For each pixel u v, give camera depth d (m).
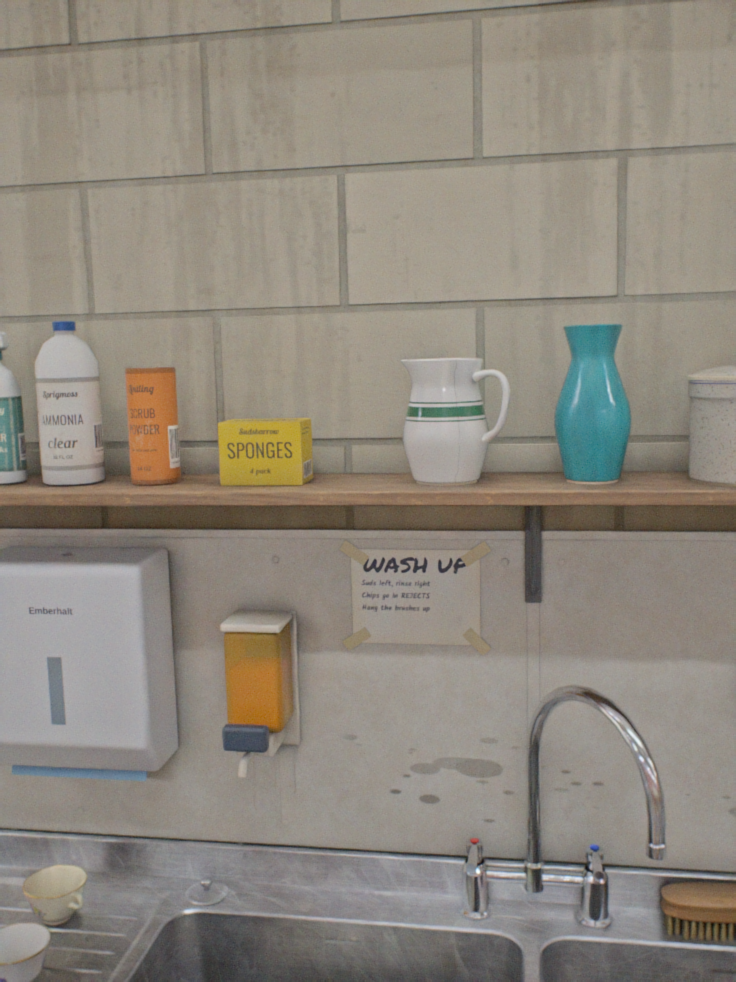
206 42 1.463
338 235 1.468
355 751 1.572
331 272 1.477
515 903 1.539
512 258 1.430
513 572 1.490
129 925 1.518
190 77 1.472
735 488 1.243
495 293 1.441
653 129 1.375
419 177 1.437
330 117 1.446
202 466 1.553
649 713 1.485
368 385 1.492
